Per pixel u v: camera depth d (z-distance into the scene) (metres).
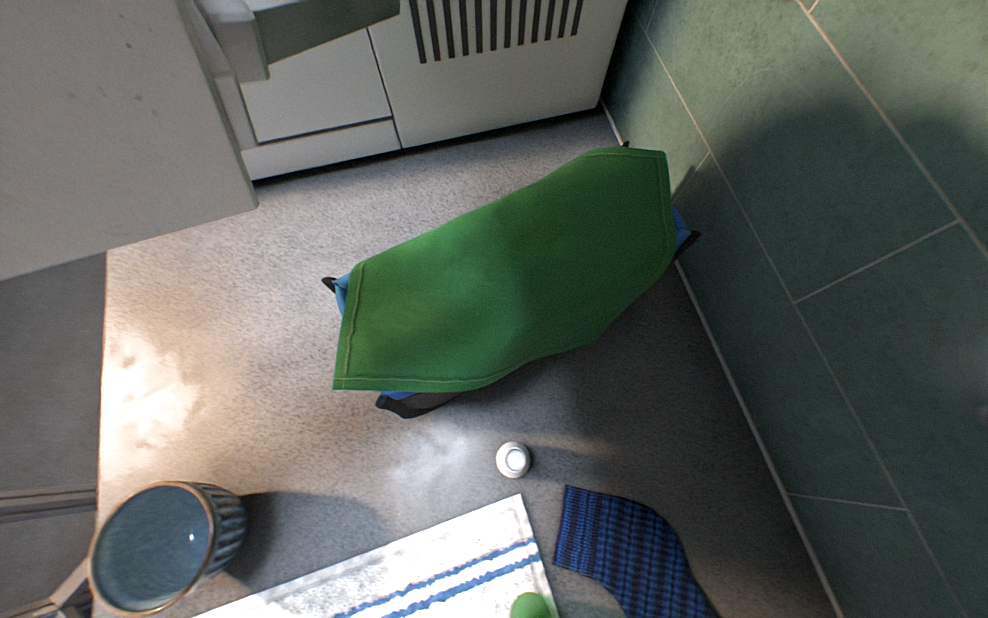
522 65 0.423
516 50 0.405
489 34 0.382
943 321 0.222
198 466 0.375
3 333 1.334
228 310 0.426
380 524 0.364
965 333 0.214
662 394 0.410
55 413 1.256
